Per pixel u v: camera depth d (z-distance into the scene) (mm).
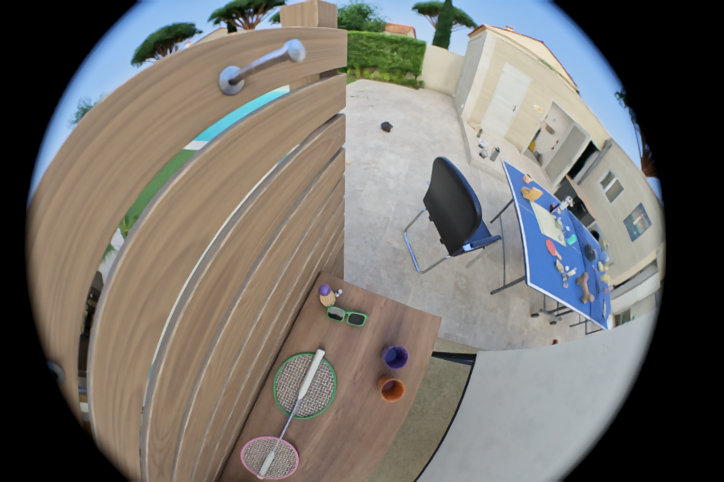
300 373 511
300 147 290
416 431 901
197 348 181
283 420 416
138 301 91
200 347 188
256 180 215
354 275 1580
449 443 331
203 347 194
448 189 956
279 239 333
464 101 3150
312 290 655
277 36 105
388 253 1683
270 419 412
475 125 3241
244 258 250
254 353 369
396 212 1915
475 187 2206
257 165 205
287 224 341
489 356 471
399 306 628
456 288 1511
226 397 269
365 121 3004
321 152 350
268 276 339
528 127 2429
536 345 1114
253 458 302
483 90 2480
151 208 94
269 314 394
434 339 564
